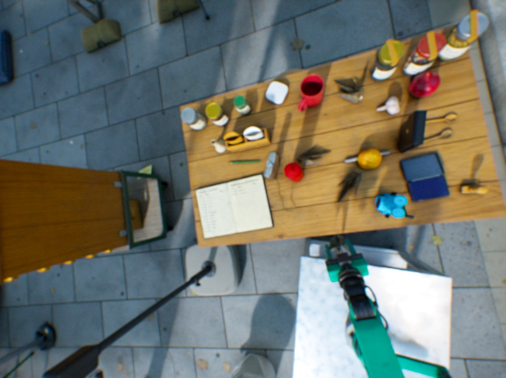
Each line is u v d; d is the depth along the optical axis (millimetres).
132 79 2031
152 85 1971
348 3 1551
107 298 2040
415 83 725
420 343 918
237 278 1611
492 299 1301
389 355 489
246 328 1684
